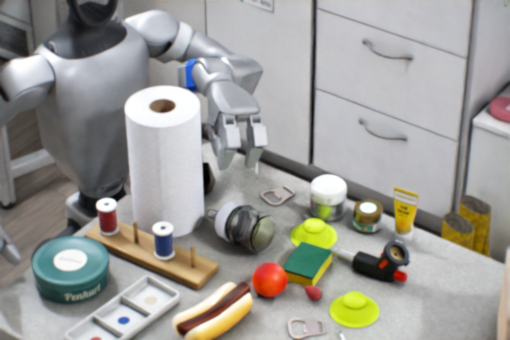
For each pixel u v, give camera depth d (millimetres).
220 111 2206
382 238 2234
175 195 2189
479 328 2048
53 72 2302
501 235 3495
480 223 3387
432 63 3328
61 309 2091
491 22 3270
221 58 2378
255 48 3687
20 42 4472
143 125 2111
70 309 2091
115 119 2393
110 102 2362
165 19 2420
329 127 3663
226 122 2203
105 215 2192
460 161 3456
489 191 3446
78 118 2343
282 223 2270
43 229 3728
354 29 3431
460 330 2045
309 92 3645
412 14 3290
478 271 2161
